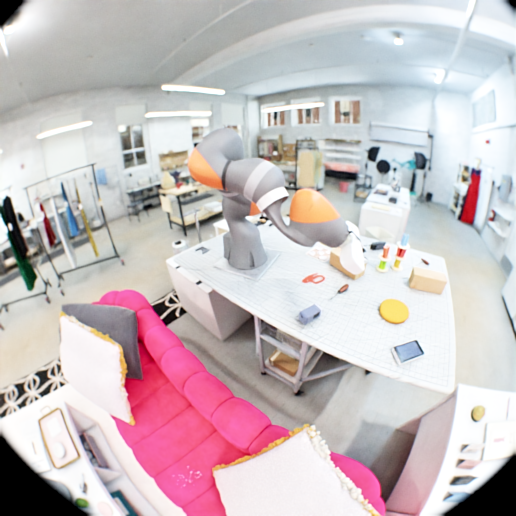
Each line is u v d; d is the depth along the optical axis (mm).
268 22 2365
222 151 596
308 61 4246
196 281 1486
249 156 9195
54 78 1767
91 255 3066
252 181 559
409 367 477
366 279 967
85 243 3566
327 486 208
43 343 1099
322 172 6516
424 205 5189
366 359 556
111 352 672
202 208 4564
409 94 4774
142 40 2165
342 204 5241
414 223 3900
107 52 2041
